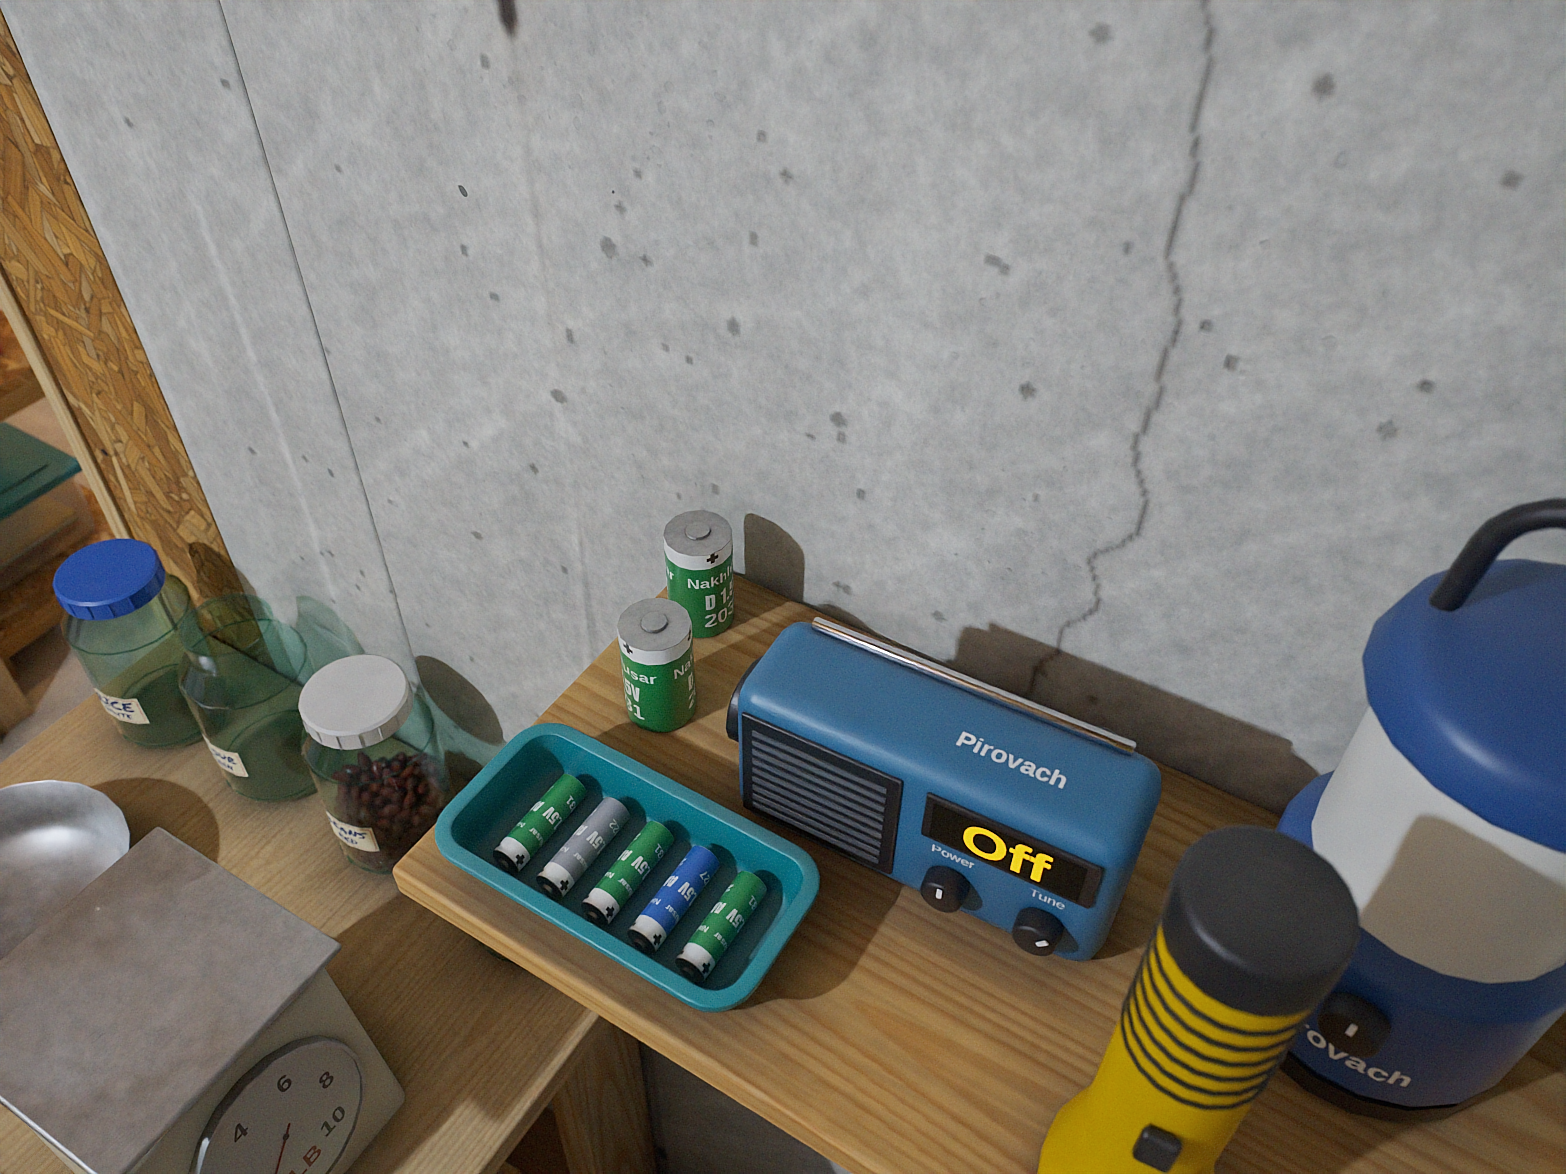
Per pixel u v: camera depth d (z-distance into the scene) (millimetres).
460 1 555
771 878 545
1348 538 482
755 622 664
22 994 725
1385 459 455
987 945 533
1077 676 606
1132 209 448
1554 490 430
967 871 514
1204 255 444
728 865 553
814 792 530
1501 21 358
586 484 723
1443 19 365
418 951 947
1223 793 590
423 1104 867
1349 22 378
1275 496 488
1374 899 425
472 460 771
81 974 734
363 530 900
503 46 557
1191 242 444
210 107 696
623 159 560
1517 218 386
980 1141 476
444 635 933
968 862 510
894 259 515
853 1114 483
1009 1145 475
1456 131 380
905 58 459
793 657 529
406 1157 842
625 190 570
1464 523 454
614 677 636
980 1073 495
